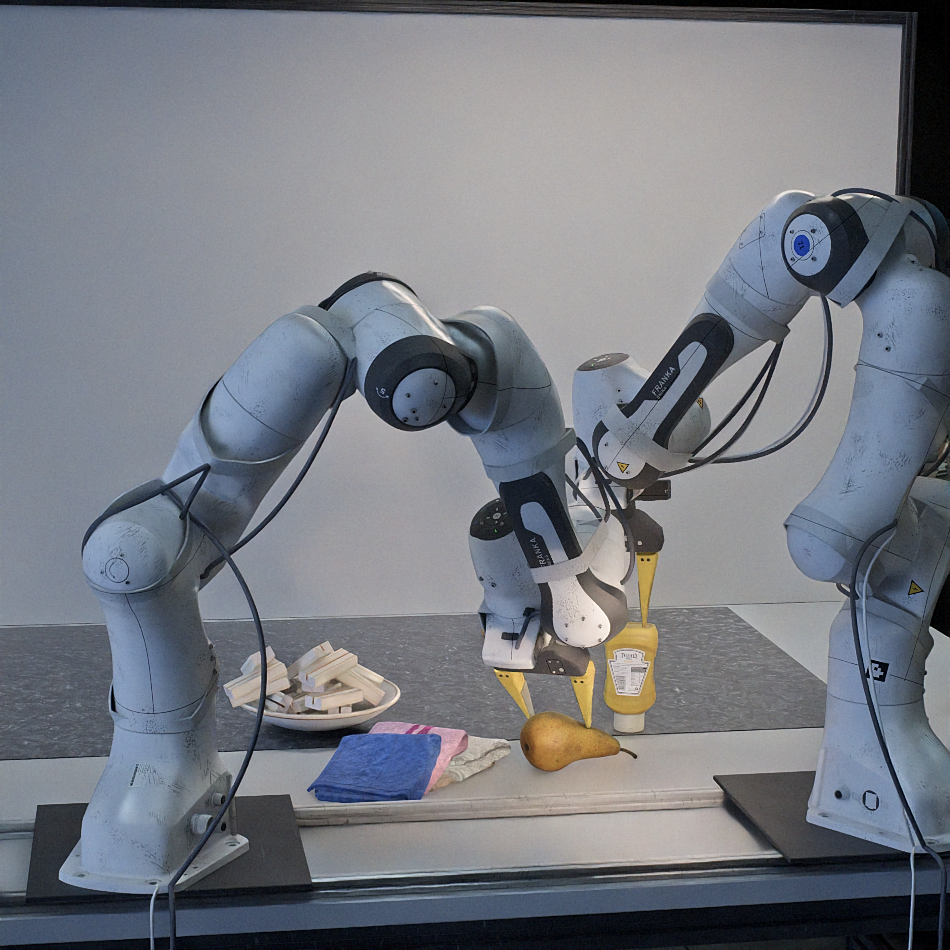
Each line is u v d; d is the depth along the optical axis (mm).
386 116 3241
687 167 3340
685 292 3375
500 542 2294
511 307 3328
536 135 3288
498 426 2148
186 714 2125
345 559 3351
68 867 2092
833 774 2283
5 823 2269
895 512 2199
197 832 2104
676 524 3440
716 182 3352
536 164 3296
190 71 3177
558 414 2183
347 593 3361
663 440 2410
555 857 2239
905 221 2218
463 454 3355
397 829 2324
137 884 2046
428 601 3387
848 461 2217
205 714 2143
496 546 2298
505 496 2176
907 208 2220
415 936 2142
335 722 2637
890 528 2191
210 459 2037
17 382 3211
